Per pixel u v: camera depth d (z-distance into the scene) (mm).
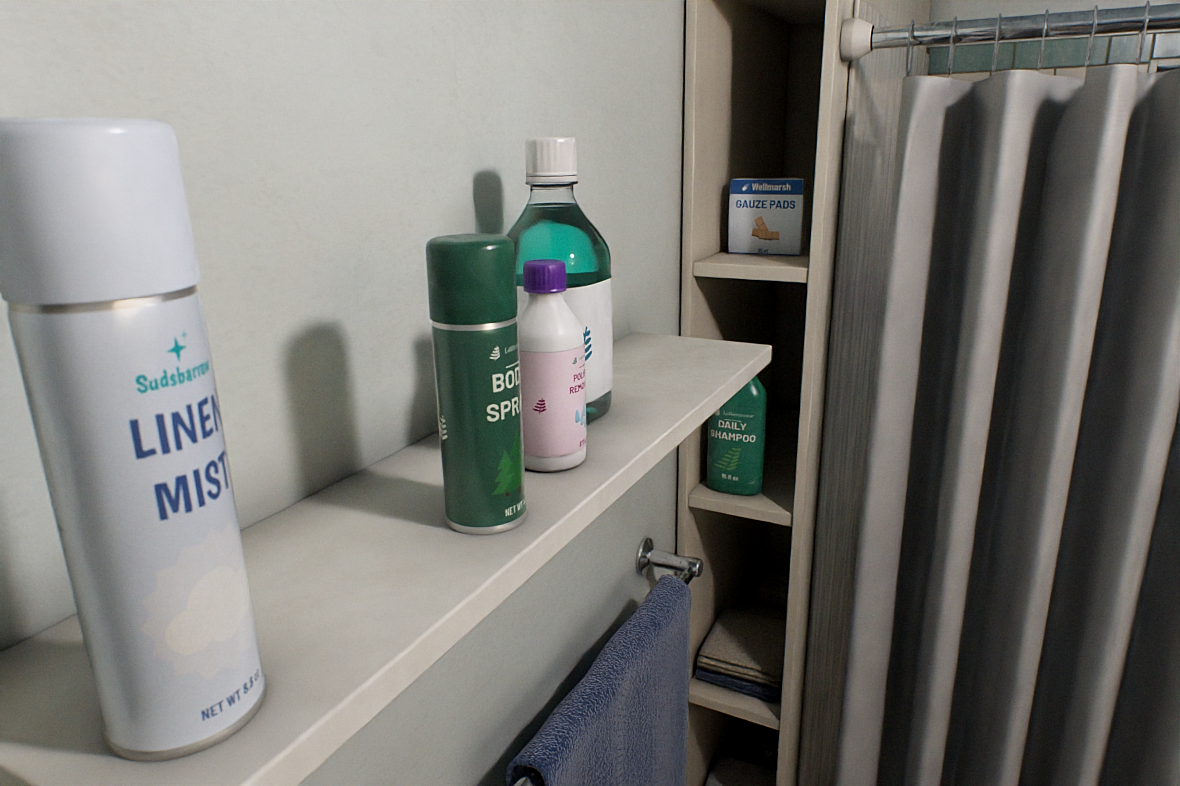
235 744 287
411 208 546
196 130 397
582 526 478
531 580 762
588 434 586
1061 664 1009
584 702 728
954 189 934
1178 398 849
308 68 454
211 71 401
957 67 1553
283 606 374
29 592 353
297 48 445
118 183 232
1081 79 850
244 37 415
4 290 237
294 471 481
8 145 220
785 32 1244
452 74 567
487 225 628
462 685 676
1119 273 885
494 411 420
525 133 660
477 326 406
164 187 245
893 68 1183
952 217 945
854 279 1102
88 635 271
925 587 1075
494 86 614
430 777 650
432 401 592
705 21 940
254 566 410
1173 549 917
